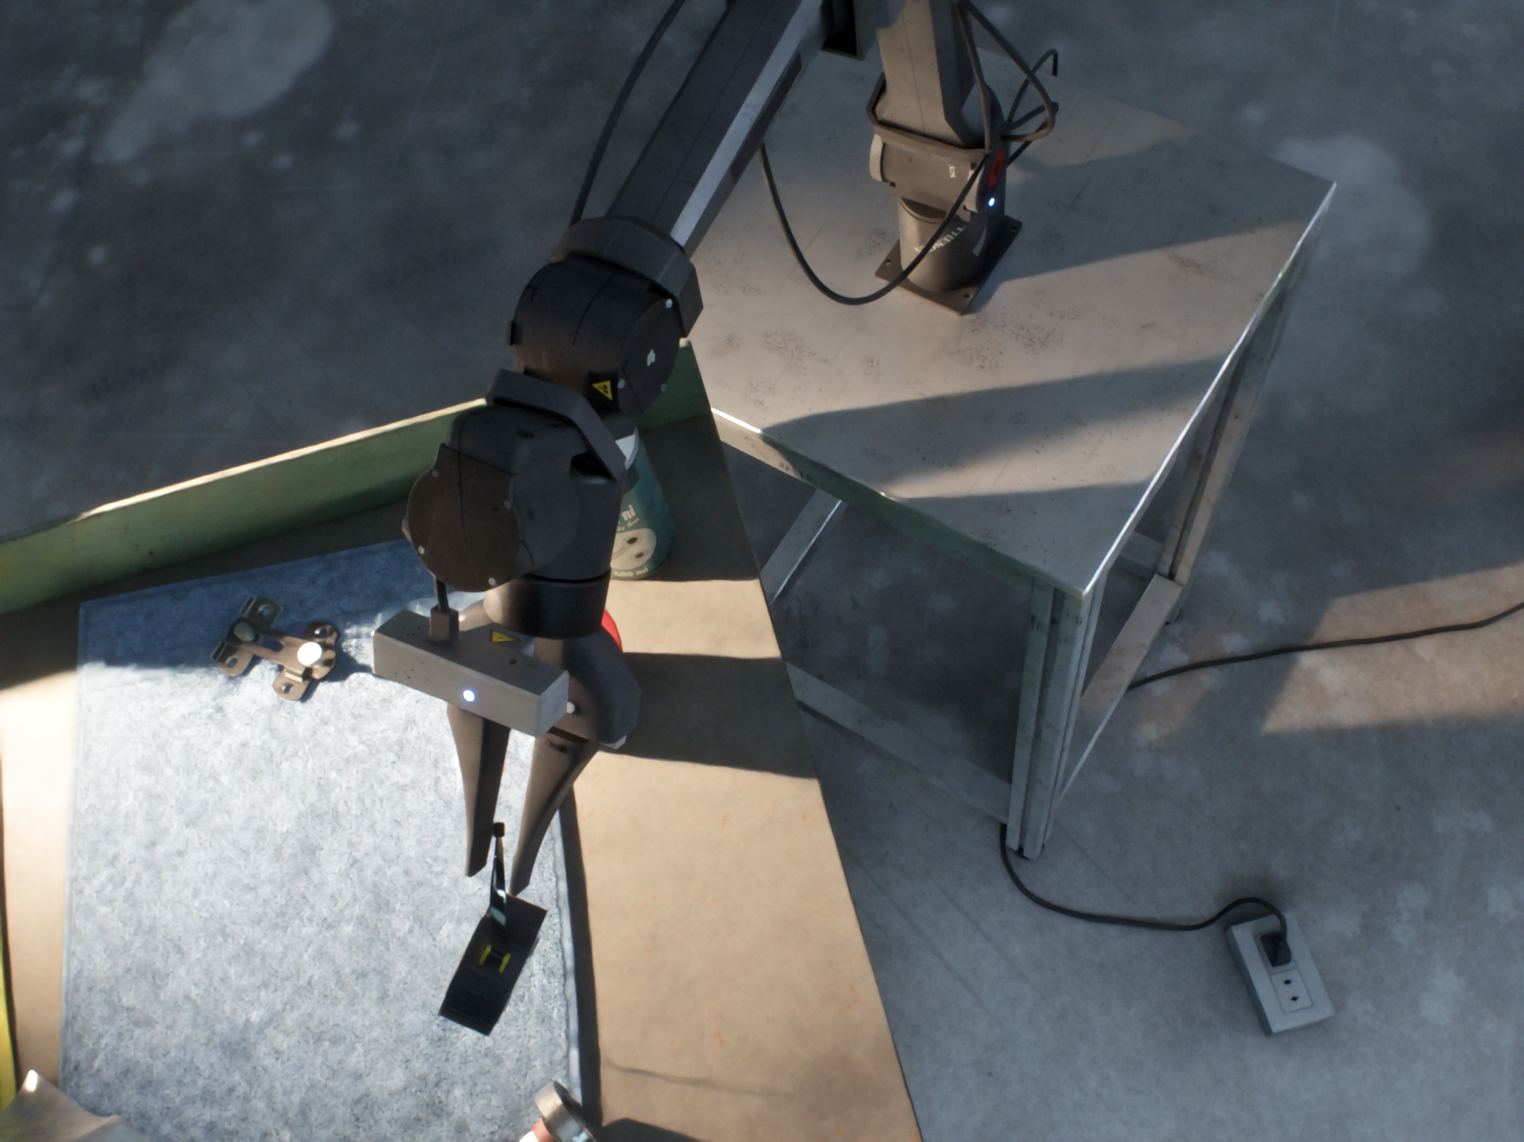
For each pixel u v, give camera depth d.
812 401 1.092
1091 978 1.695
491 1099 0.887
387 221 2.269
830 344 1.110
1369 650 1.809
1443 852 1.703
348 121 2.361
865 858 1.782
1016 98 1.173
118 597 1.059
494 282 2.199
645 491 0.932
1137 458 1.039
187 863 0.971
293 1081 0.906
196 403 2.176
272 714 1.007
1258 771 1.766
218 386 2.184
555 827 0.950
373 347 2.178
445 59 2.388
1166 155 1.139
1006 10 2.284
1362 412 1.937
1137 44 2.226
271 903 0.953
